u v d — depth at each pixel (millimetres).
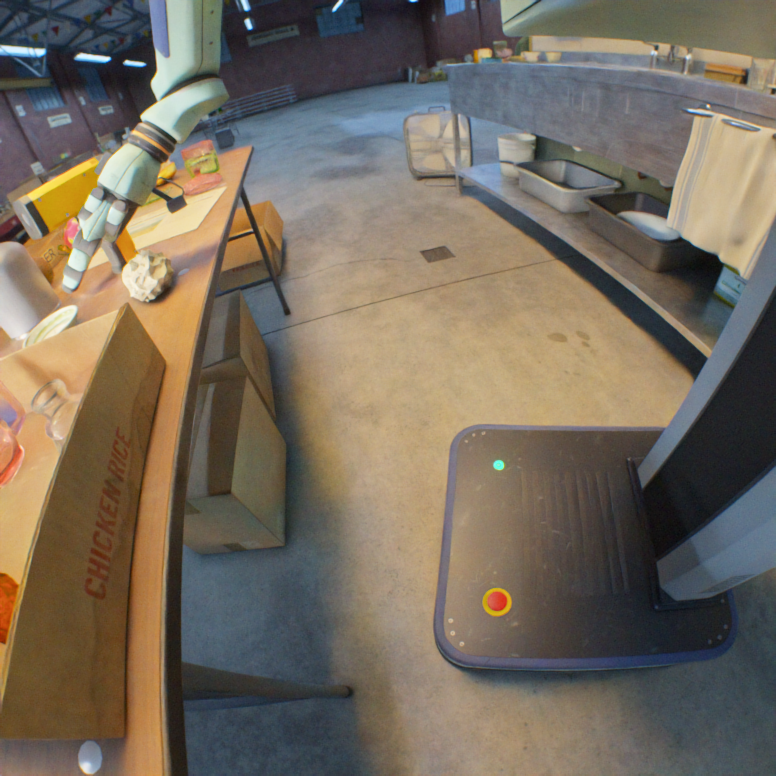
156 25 258
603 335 1276
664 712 491
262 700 508
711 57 867
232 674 300
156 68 13531
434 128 2484
